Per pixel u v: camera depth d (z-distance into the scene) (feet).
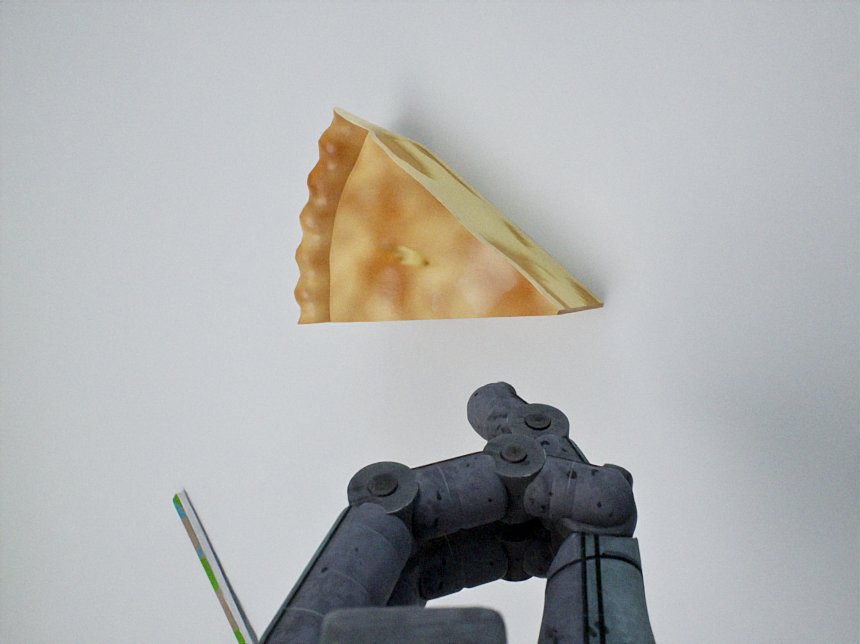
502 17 0.667
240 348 1.039
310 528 0.960
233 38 0.976
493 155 0.689
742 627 0.564
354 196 0.679
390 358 0.818
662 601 0.610
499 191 0.688
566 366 0.654
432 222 0.622
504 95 0.674
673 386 0.585
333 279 0.715
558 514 0.322
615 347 0.618
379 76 0.787
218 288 1.066
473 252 0.589
